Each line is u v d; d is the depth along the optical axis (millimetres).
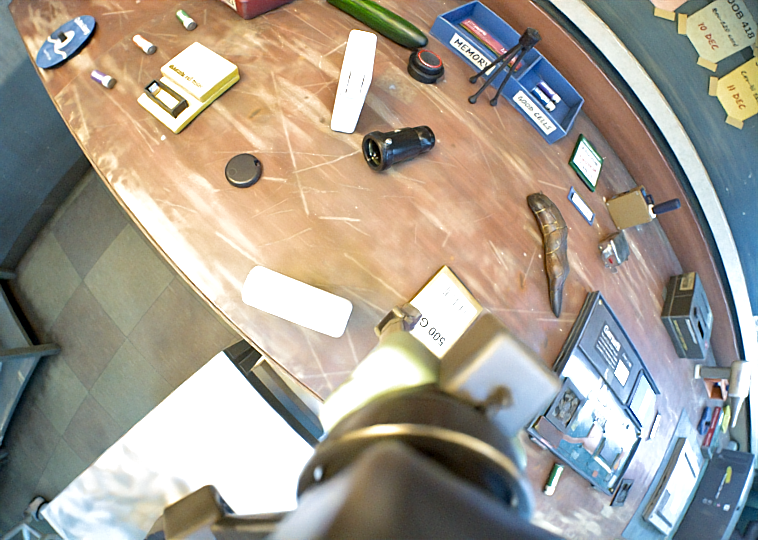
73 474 631
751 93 184
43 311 714
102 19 251
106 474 223
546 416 316
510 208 366
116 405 762
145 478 239
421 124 351
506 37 415
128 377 796
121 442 240
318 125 316
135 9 269
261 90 304
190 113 268
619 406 366
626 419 369
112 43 255
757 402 433
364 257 307
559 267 346
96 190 842
